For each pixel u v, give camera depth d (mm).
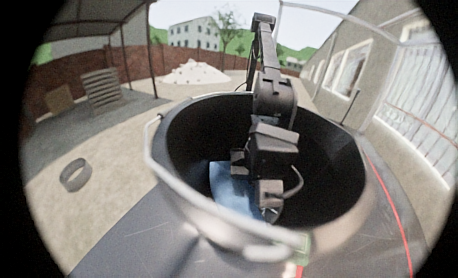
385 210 272
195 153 230
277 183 171
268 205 155
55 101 1422
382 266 115
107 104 2126
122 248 148
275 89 159
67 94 1795
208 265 177
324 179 185
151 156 89
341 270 152
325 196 151
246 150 240
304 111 263
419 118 438
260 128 173
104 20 1629
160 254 171
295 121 286
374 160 569
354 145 151
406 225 185
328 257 188
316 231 53
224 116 296
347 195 99
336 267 162
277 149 145
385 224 224
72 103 2102
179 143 162
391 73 558
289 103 169
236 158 255
